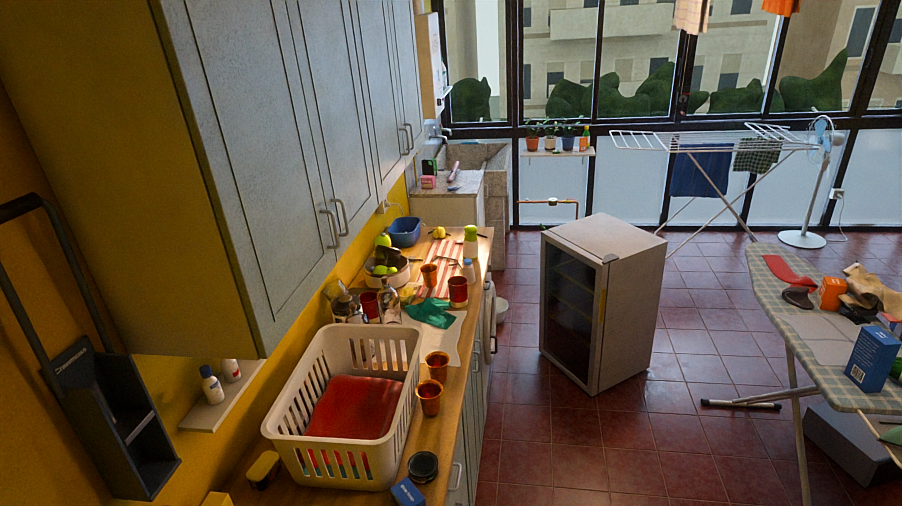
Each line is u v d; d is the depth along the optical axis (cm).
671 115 414.4
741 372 290.6
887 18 360.8
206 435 131.5
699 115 414.4
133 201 87.1
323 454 141.8
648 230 460.4
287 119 107.2
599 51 400.1
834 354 172.0
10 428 82.2
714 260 404.9
